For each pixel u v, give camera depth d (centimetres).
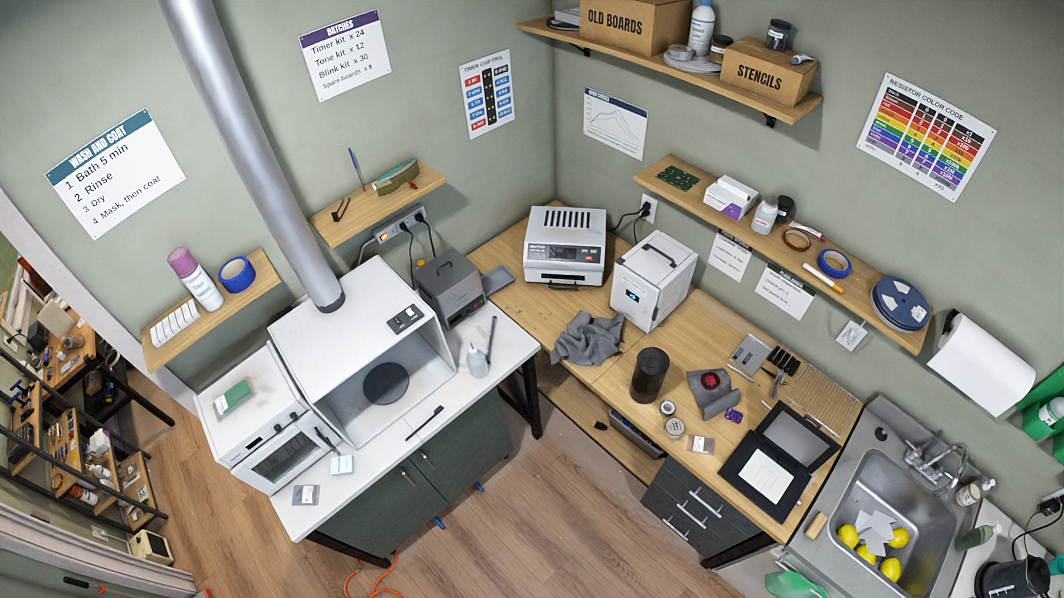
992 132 67.2
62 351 166.4
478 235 189.9
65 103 58.2
